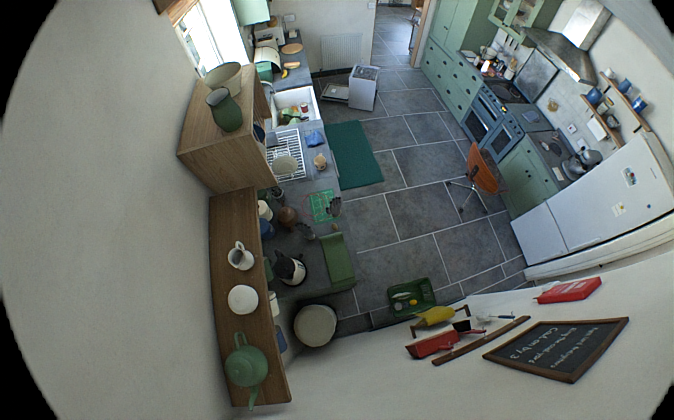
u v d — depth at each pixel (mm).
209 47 1523
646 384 101
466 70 2518
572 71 1259
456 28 2408
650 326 206
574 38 1202
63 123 201
